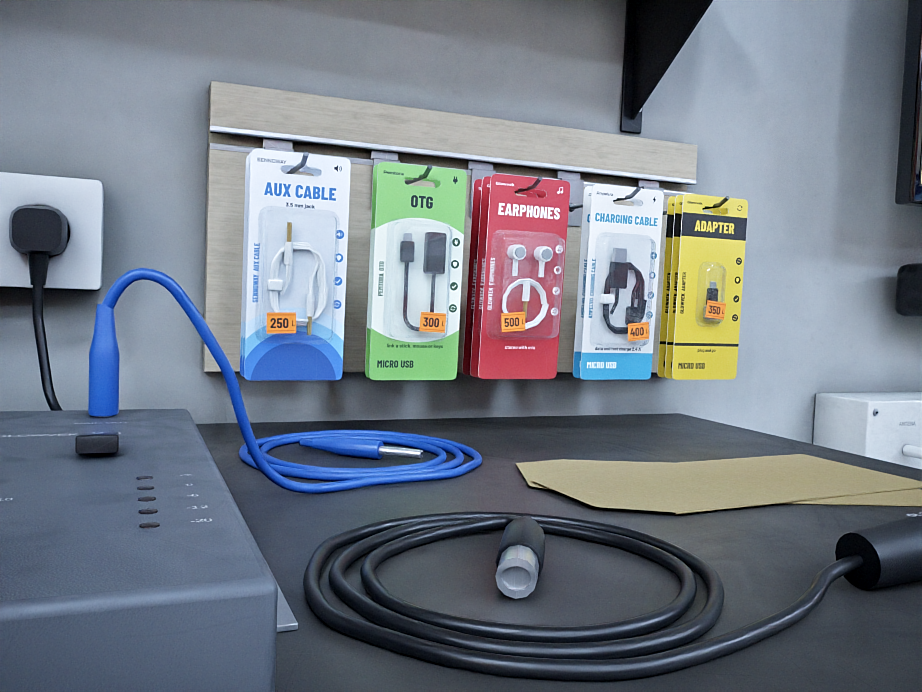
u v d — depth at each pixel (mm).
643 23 807
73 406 650
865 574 335
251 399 702
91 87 640
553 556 365
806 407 944
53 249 576
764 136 896
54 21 628
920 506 487
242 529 211
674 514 447
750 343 907
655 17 789
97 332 376
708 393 889
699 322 734
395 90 734
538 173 786
